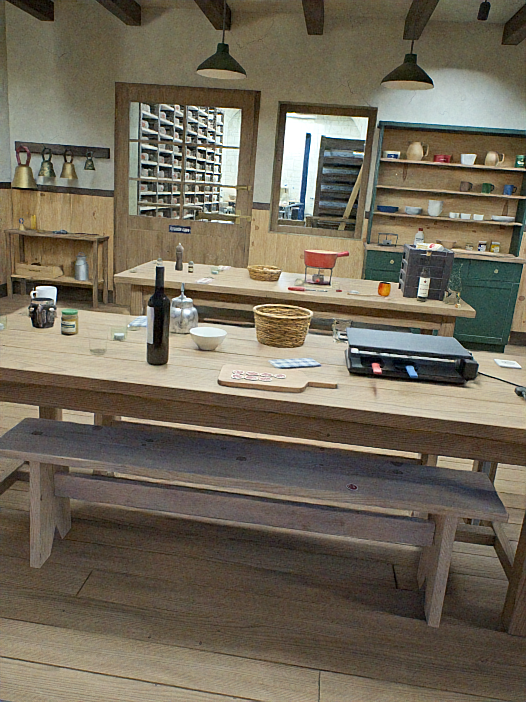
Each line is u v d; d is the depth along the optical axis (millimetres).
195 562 2170
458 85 5401
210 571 2126
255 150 5770
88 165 5843
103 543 2237
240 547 2280
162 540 2285
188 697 1601
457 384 2019
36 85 5892
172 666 1698
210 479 1884
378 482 1924
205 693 1618
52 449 1973
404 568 2231
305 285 3805
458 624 1960
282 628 1882
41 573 2045
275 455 2059
